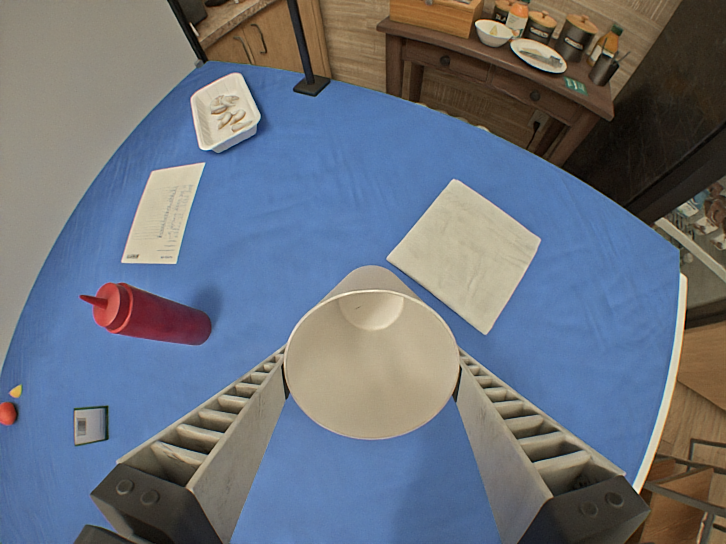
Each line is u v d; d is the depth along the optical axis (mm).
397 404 139
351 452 315
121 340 379
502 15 612
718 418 811
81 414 283
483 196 418
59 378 359
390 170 442
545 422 69
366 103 499
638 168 479
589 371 319
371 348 202
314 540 274
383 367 177
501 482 62
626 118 571
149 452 55
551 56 570
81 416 282
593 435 287
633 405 290
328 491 299
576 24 499
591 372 318
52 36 252
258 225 426
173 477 58
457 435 313
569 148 734
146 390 351
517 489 53
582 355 328
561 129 910
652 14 379
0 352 362
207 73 597
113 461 310
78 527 256
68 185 452
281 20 872
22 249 385
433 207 412
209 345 370
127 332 228
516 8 534
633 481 247
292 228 420
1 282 347
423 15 631
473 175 431
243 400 85
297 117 499
